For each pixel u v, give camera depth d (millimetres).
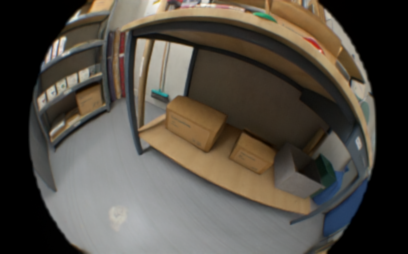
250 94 853
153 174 687
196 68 932
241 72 790
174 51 911
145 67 554
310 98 410
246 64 735
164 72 1092
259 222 529
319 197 563
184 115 629
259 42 167
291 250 232
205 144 659
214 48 704
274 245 341
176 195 618
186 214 533
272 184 583
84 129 712
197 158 638
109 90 1091
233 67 795
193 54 792
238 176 597
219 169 611
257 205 648
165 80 1144
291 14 106
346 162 434
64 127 449
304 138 767
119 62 1031
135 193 536
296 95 653
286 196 510
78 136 616
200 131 628
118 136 833
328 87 121
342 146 471
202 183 735
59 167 272
